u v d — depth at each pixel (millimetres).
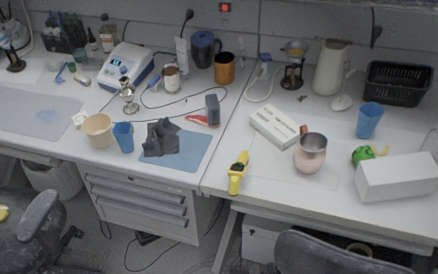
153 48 1824
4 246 1793
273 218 1433
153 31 1765
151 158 1511
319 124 1464
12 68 1883
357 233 1341
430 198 1258
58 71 1846
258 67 1663
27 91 1806
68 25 1831
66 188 2464
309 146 1354
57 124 1674
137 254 2330
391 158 1251
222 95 1616
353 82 1545
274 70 1640
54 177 2362
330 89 1504
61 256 2400
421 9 1082
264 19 1527
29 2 1876
